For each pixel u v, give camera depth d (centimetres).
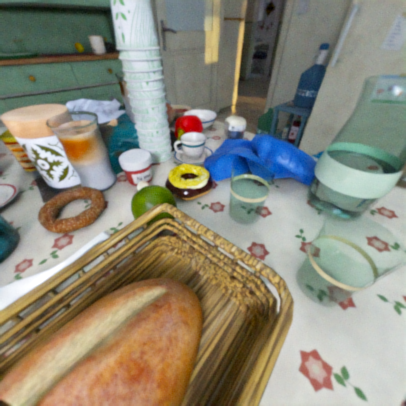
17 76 128.7
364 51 109.0
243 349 18.9
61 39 161.6
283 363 19.0
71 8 157.2
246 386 12.7
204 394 16.9
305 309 22.7
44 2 128.8
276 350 13.9
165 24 190.4
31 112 34.7
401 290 24.3
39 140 33.8
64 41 163.3
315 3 162.1
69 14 158.0
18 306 16.4
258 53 569.9
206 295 23.3
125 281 24.3
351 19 103.8
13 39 145.4
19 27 144.5
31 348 18.2
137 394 12.4
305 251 28.6
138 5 30.2
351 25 108.5
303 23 173.1
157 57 35.4
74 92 152.0
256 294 21.3
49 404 11.0
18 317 17.0
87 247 27.4
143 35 32.2
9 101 131.7
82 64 147.1
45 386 12.5
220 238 21.4
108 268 22.1
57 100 147.6
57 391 11.3
